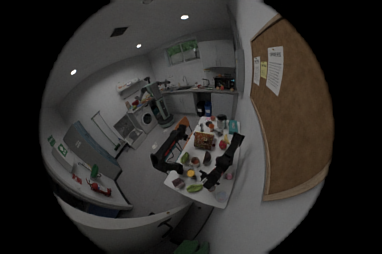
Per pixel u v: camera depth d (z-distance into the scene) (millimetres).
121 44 551
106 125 1502
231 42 777
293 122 75
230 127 902
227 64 1227
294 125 70
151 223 127
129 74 1729
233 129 868
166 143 472
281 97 125
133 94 2126
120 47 626
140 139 2151
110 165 1206
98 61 481
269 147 200
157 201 978
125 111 2022
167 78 2528
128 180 1320
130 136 2170
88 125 956
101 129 1361
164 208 872
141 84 2273
